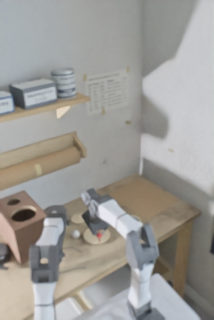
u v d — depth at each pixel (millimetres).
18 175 1421
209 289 1921
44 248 1056
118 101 1780
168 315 1228
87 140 1753
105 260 1412
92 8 1476
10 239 1416
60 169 1567
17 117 1249
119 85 1742
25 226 1338
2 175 1389
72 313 1749
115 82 1718
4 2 1238
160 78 1712
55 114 1566
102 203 1137
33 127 1519
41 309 996
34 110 1283
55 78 1363
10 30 1291
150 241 994
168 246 2135
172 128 1755
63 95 1391
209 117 1524
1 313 1190
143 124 1952
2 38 1283
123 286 1885
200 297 2000
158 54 1669
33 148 1539
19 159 1515
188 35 1477
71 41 1473
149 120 1894
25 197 1535
